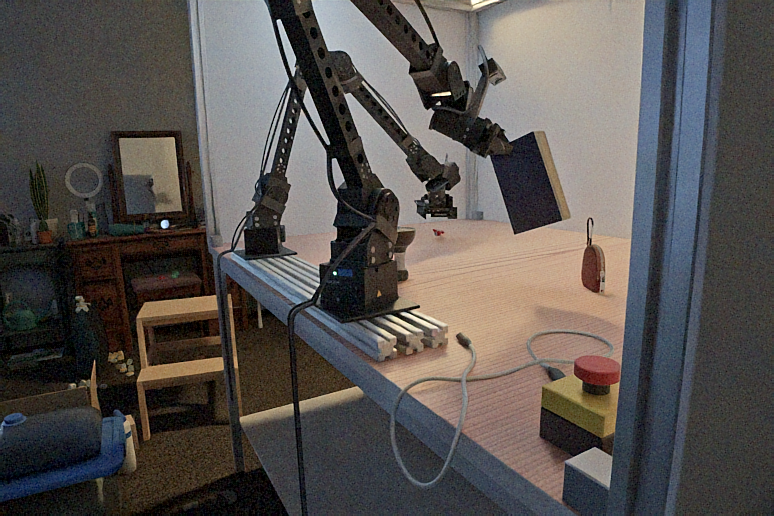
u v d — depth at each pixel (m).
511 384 0.564
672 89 0.264
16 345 3.201
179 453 1.974
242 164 1.686
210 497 1.701
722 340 0.275
